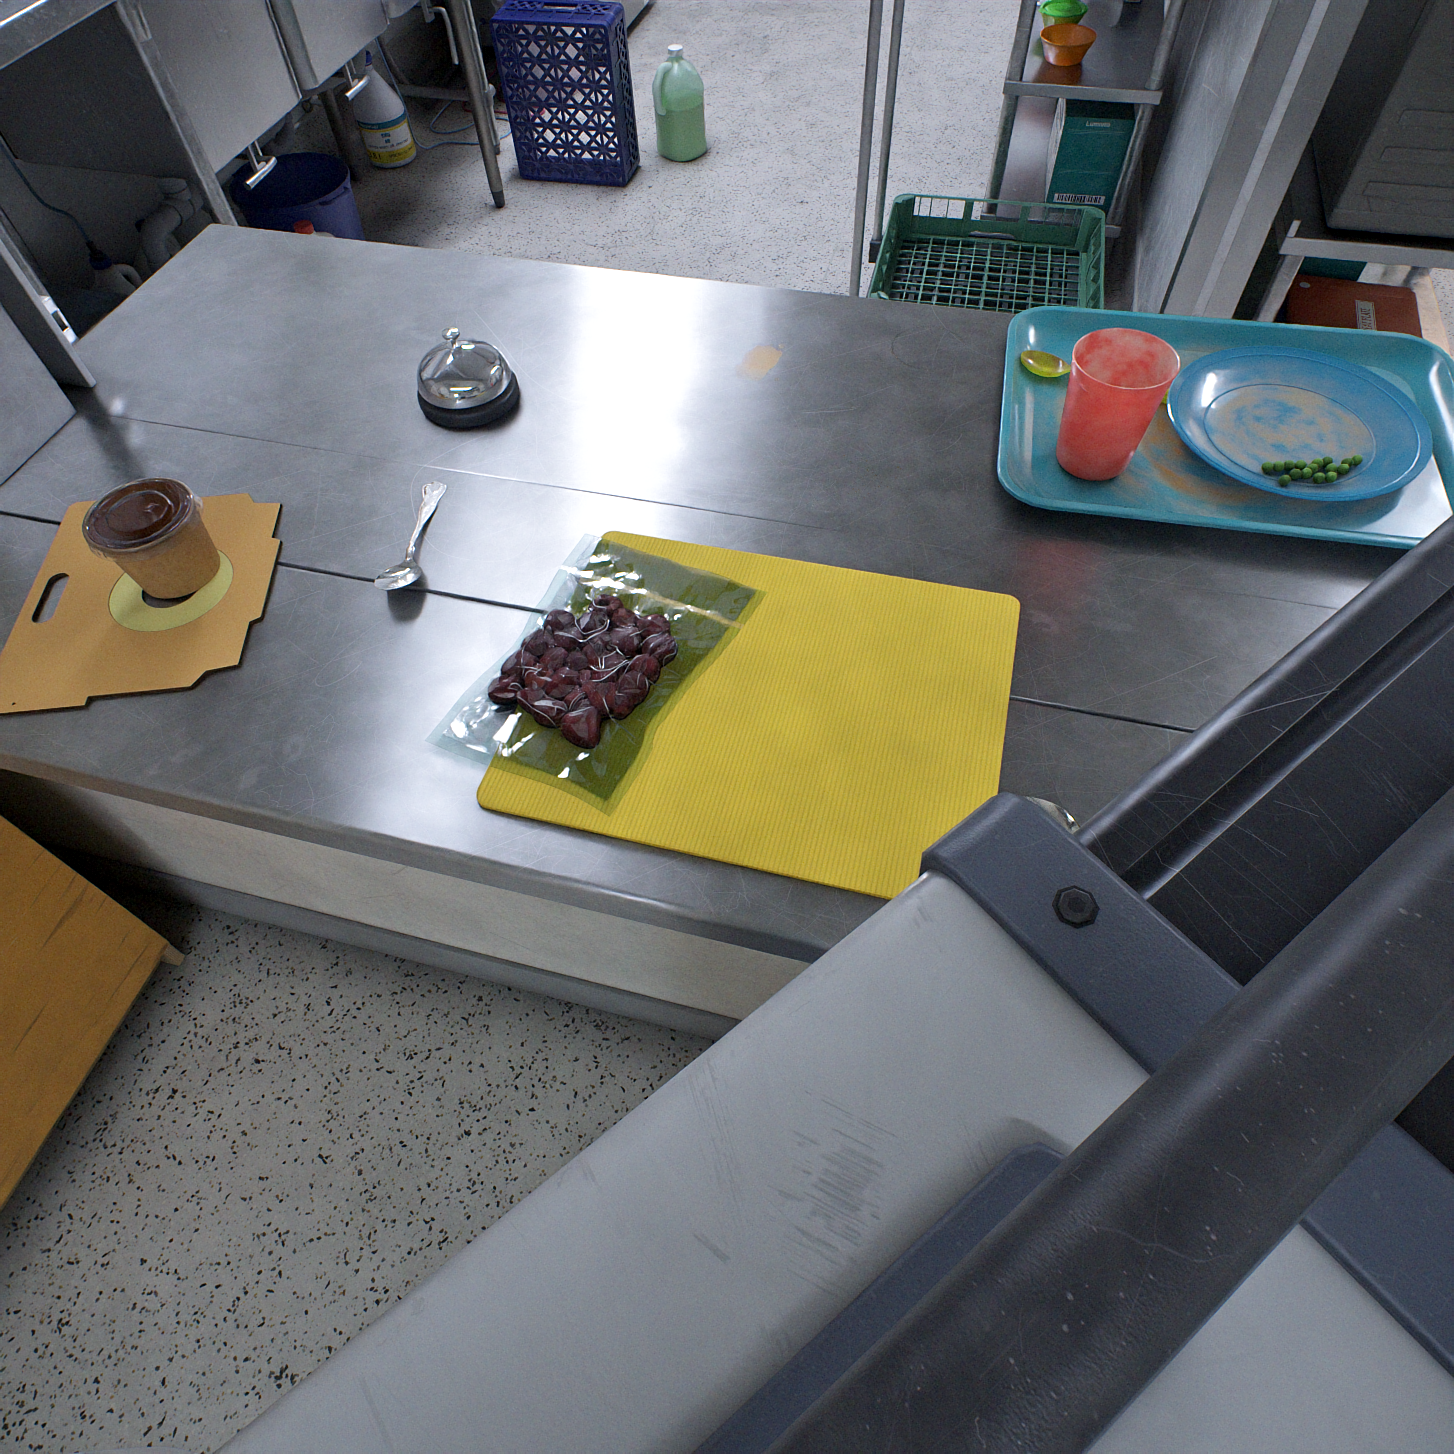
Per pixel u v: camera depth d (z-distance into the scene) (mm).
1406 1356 91
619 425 791
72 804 1328
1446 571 147
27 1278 1252
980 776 574
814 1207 103
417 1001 1449
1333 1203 97
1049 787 572
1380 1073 79
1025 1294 73
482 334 876
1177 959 111
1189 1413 91
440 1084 1376
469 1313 102
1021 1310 72
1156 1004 109
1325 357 776
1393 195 1617
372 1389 99
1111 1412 71
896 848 548
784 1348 97
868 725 599
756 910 533
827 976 117
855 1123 107
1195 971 110
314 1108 1363
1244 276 1751
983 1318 73
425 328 885
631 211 2840
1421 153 1561
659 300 898
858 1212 103
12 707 635
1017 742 592
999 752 584
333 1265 1247
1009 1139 105
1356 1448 88
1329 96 1813
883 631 644
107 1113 1370
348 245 979
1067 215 2403
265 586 692
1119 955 112
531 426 794
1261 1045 81
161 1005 1461
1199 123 1873
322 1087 1380
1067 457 714
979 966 115
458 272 940
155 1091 1386
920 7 3676
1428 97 1504
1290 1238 97
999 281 2303
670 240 2734
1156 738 590
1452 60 1461
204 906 1551
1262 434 743
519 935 1275
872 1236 101
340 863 1231
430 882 1199
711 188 2904
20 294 778
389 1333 102
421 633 663
